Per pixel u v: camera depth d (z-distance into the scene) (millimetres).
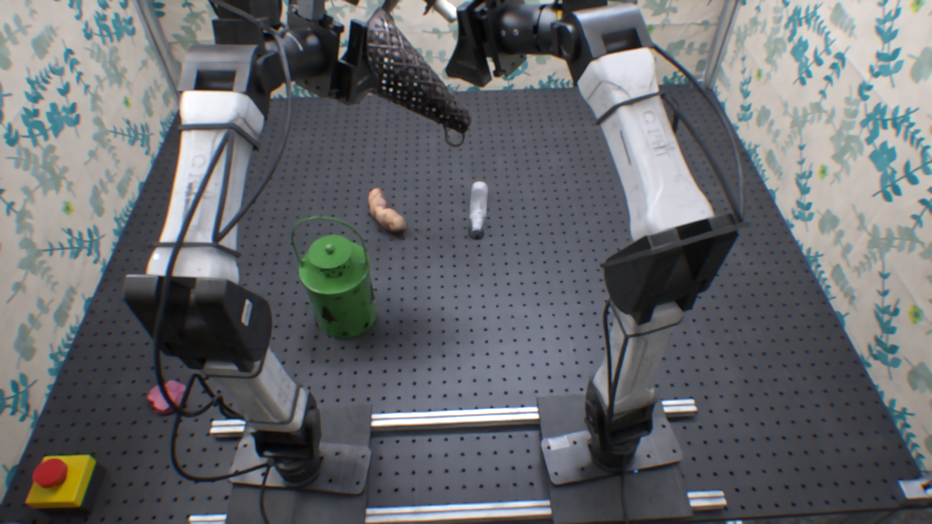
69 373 1020
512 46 705
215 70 567
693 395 979
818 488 876
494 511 844
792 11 1176
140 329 1078
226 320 524
